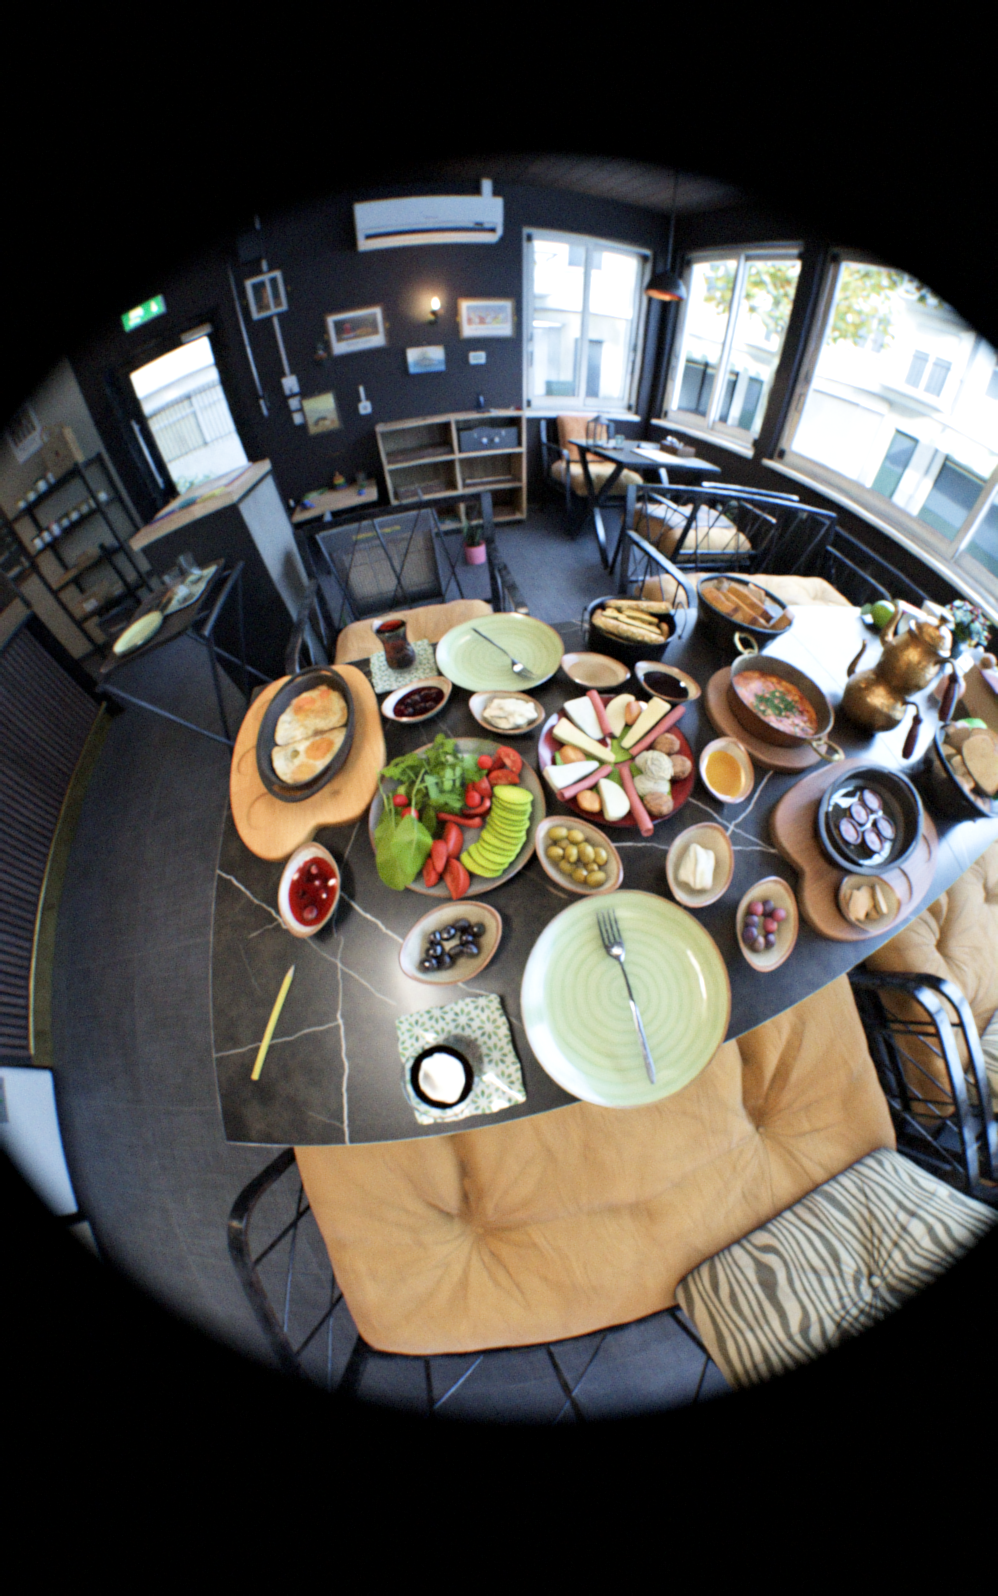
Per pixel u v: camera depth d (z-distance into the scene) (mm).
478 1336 227
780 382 1193
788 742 486
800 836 429
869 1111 402
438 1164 423
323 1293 430
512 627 659
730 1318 172
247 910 392
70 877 1063
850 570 1383
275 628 1142
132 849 1169
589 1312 261
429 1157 424
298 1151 411
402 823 382
